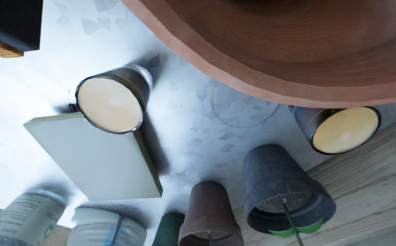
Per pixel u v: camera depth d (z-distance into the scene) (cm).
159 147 22.6
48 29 14.6
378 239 18.8
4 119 20.4
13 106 19.3
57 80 17.3
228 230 19.7
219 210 21.9
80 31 14.6
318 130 13.0
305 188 14.6
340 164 22.8
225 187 27.5
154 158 23.9
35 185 28.5
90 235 29.3
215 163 24.2
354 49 5.9
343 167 22.4
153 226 36.6
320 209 18.1
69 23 14.3
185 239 24.2
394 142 19.6
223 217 20.8
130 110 12.3
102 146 18.8
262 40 6.0
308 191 14.4
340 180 21.9
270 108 18.7
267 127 20.2
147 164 20.5
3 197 31.0
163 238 28.4
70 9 13.7
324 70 5.2
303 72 5.1
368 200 18.8
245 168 21.6
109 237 30.2
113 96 11.7
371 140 21.5
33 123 17.2
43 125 17.3
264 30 6.9
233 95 17.8
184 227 21.1
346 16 6.6
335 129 12.9
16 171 26.4
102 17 14.0
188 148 22.6
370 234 17.7
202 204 22.7
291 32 6.9
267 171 17.7
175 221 30.9
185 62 15.9
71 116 17.3
